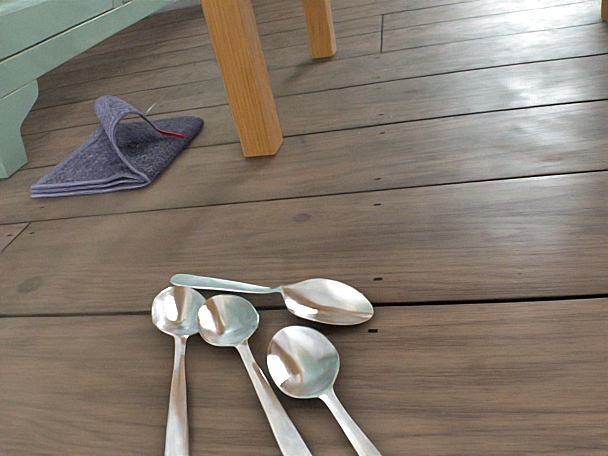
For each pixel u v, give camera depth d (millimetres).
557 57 656
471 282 331
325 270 373
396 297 333
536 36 750
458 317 308
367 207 435
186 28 1466
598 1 852
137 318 370
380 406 266
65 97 1038
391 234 395
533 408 246
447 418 252
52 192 601
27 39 741
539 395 251
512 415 245
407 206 424
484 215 391
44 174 671
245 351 303
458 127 535
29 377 338
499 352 279
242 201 493
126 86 1001
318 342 300
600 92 540
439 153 494
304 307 334
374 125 586
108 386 317
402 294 335
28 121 937
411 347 295
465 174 450
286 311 343
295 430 259
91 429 290
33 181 658
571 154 443
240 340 313
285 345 312
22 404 317
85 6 889
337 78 763
